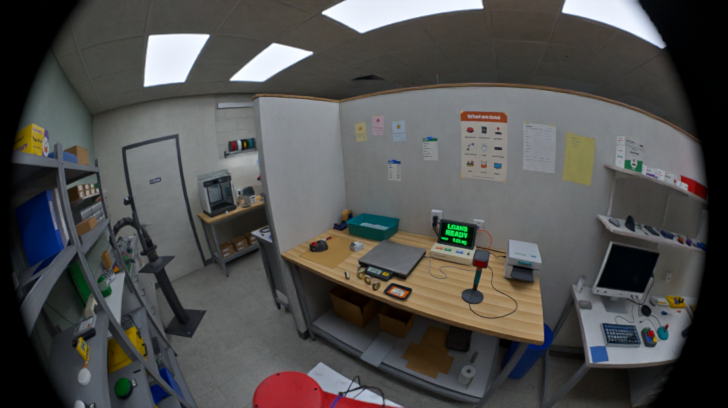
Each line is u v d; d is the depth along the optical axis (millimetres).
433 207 1459
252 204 2998
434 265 1171
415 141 1392
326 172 1672
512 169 1060
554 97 752
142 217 1990
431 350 1290
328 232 1738
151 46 791
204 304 2063
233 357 1429
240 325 1822
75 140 647
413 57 2215
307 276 1654
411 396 1127
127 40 525
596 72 1034
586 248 827
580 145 733
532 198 1023
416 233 1600
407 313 1553
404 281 1061
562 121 769
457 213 1363
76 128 634
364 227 1557
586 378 657
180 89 1895
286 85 3083
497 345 1202
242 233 3464
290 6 1022
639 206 493
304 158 1472
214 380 1155
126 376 381
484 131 1098
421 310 848
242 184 3344
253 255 3289
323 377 610
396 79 3249
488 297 847
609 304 603
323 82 3222
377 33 1604
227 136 2953
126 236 1788
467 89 1069
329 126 1614
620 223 571
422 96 1255
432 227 1506
